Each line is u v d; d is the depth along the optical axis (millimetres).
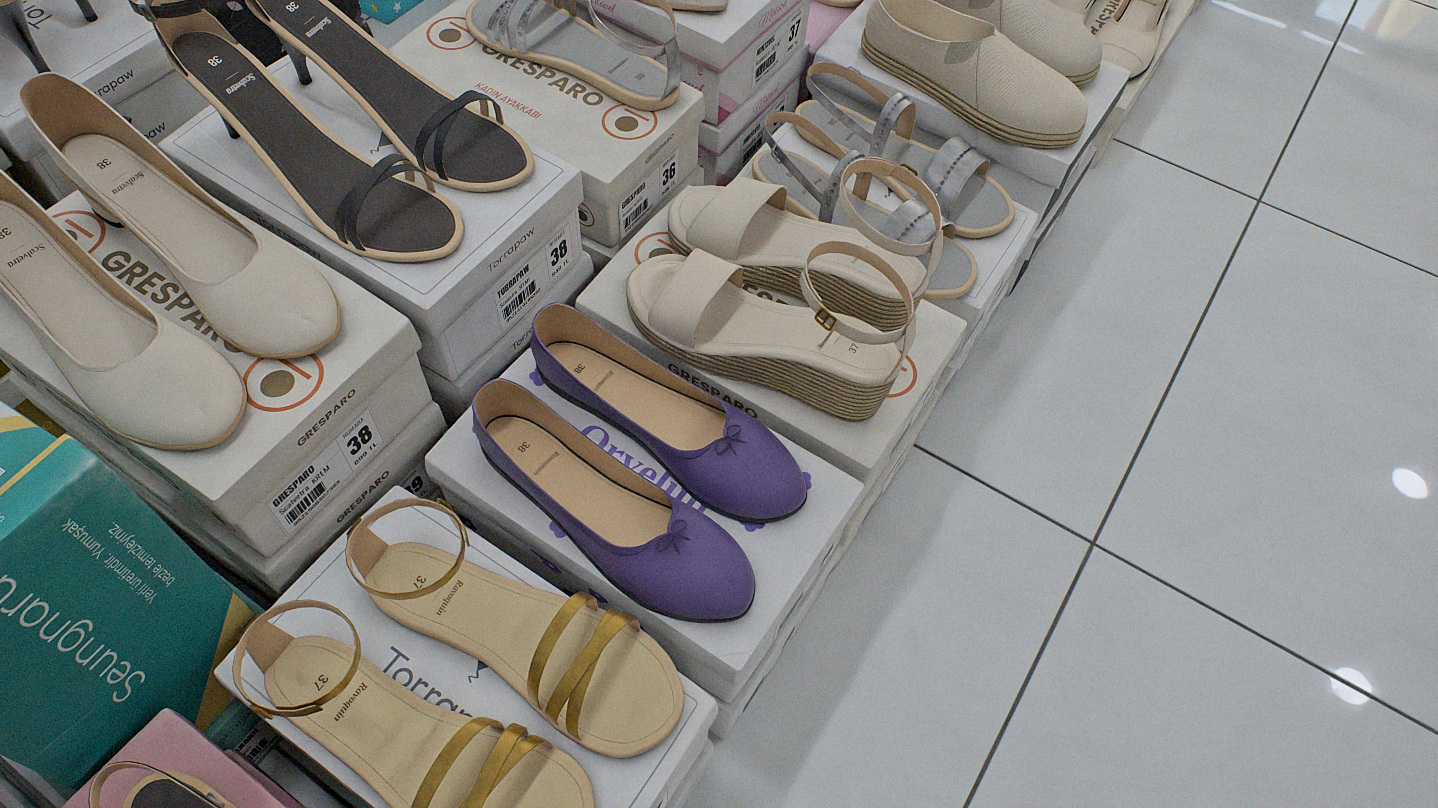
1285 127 1367
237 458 644
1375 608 966
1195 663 927
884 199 991
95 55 862
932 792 852
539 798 626
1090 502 1020
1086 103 989
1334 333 1161
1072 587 967
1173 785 864
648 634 766
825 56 1075
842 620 937
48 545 557
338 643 673
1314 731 895
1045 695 904
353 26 801
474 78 925
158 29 715
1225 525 1011
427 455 775
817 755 866
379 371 712
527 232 783
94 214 758
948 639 931
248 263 723
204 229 723
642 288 842
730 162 1069
